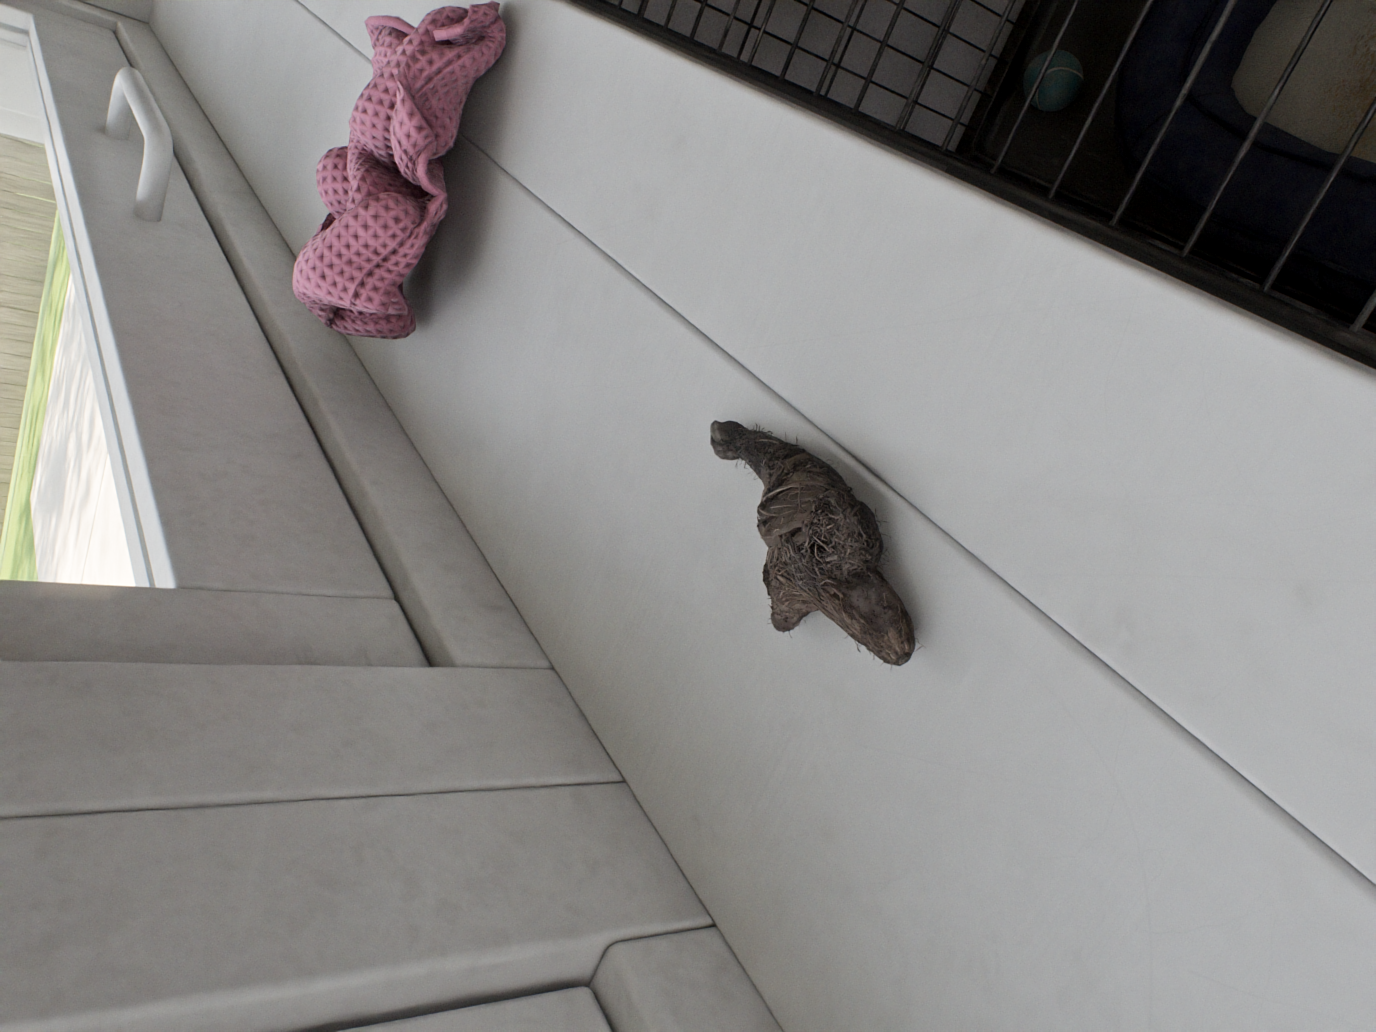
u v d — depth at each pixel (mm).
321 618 247
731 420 207
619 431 238
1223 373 132
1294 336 133
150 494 267
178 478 276
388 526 282
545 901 188
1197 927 128
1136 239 490
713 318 214
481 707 229
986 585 157
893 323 176
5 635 204
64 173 474
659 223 233
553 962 182
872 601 161
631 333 238
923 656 165
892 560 171
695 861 203
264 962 156
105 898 156
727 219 214
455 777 206
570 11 274
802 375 192
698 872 202
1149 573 137
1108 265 146
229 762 188
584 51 266
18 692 183
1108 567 142
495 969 175
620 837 209
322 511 289
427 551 277
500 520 279
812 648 184
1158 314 139
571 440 254
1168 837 132
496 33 292
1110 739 139
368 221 283
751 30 1216
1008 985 148
